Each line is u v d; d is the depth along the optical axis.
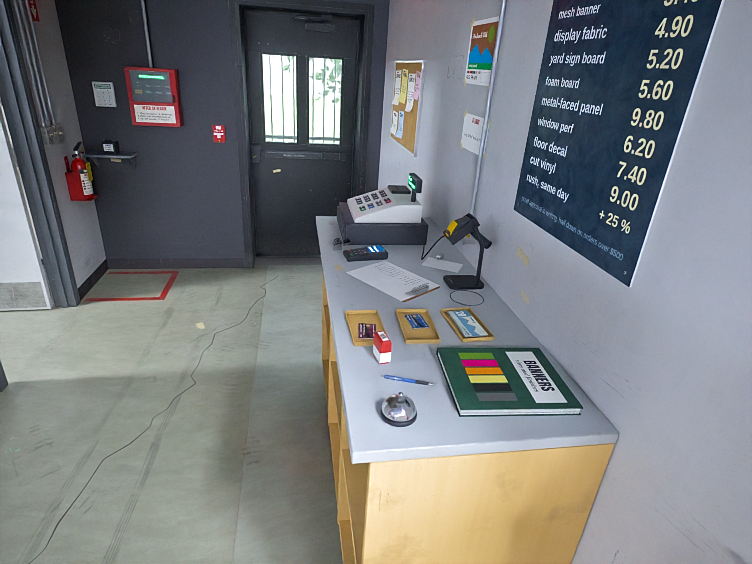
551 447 1.050
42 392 2.551
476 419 1.079
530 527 1.164
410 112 2.879
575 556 1.247
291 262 4.396
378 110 3.818
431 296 1.649
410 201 2.095
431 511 1.079
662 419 0.943
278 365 2.903
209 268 4.164
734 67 0.779
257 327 3.299
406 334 1.399
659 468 0.953
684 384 0.888
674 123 0.895
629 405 1.036
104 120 3.538
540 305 1.406
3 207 2.999
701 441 0.853
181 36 3.385
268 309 3.545
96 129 3.556
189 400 2.562
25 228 3.078
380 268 1.839
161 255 4.051
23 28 2.809
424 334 1.405
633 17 0.998
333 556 1.800
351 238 2.043
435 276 1.811
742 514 0.776
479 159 1.788
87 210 3.643
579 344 1.216
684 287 0.885
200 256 4.110
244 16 3.618
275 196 4.296
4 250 3.111
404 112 3.033
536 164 1.406
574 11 1.206
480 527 1.133
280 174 4.218
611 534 1.102
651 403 0.972
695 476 0.867
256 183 4.219
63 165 3.273
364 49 3.598
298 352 3.046
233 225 4.037
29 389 2.567
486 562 1.198
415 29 2.781
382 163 3.872
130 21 3.298
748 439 0.764
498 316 1.543
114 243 3.944
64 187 3.283
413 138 2.816
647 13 0.959
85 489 2.008
